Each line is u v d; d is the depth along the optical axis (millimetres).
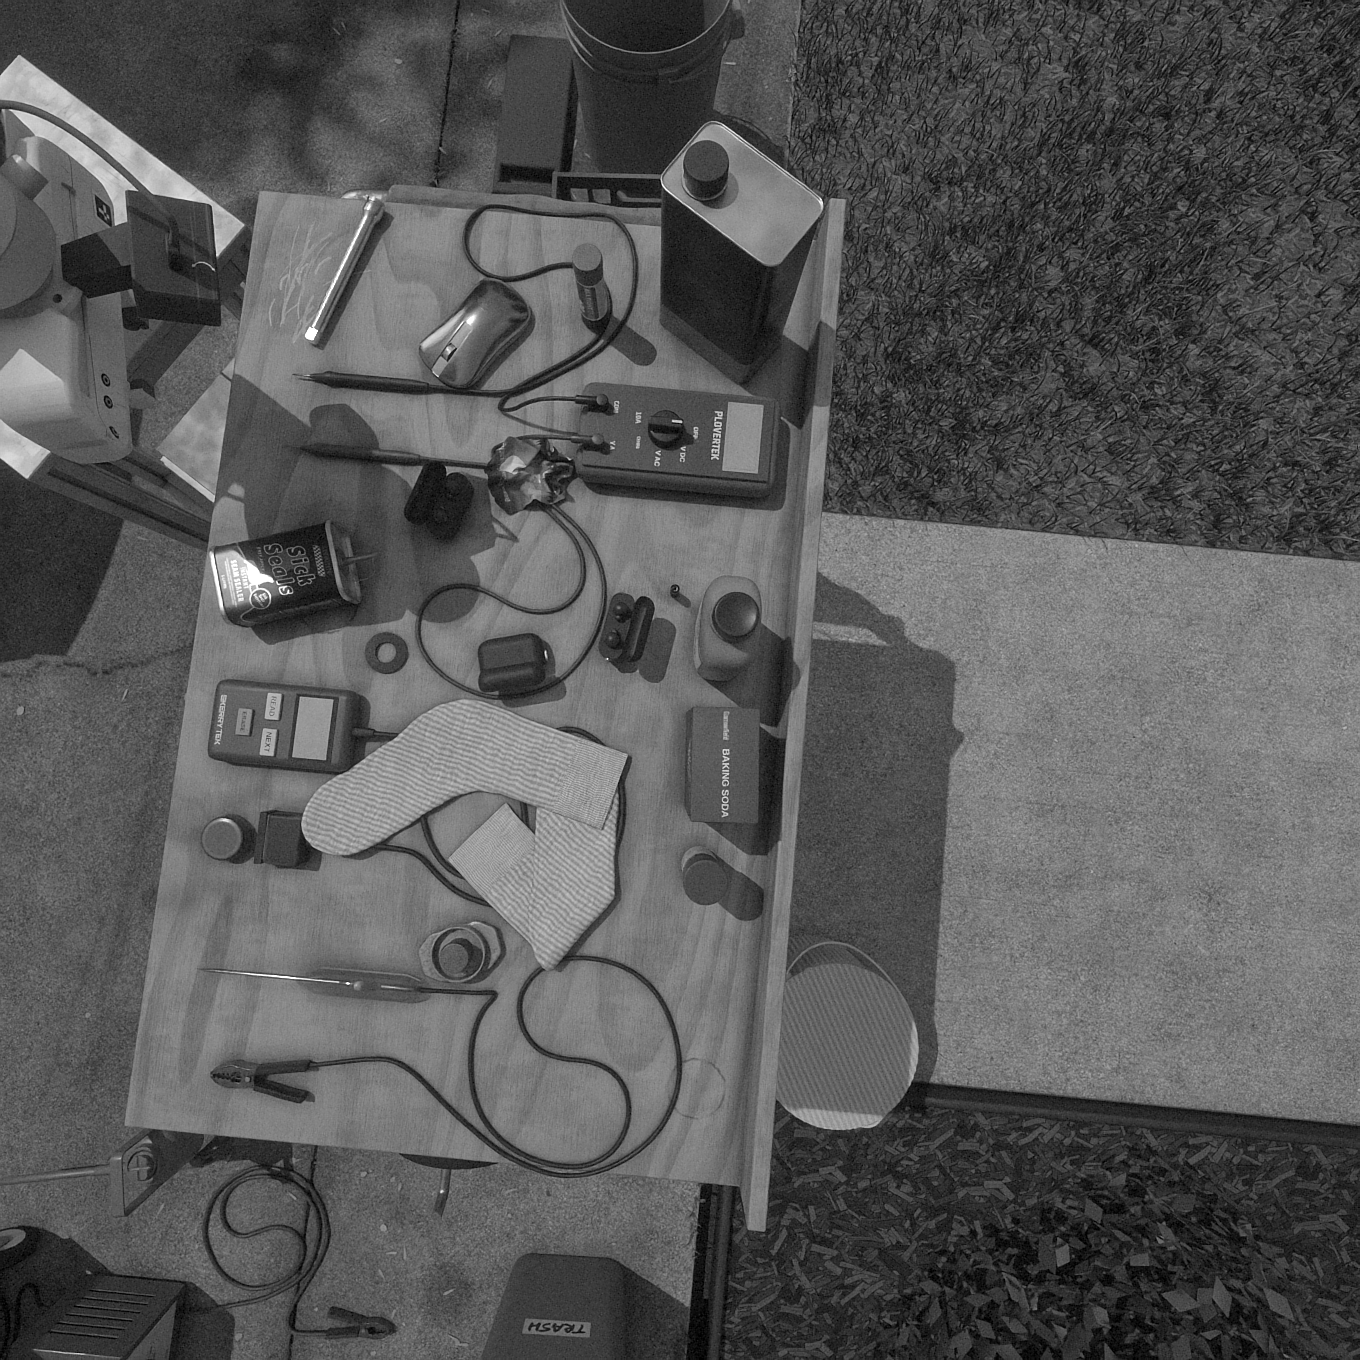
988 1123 1508
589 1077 699
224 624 732
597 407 709
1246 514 1603
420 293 758
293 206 765
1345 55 1659
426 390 750
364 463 744
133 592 1603
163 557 1609
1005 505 1568
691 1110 696
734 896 711
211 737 702
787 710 673
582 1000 704
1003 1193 1482
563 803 710
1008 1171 1487
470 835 716
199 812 717
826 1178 1487
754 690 727
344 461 745
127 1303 1441
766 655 729
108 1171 1420
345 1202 1507
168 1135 1323
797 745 663
